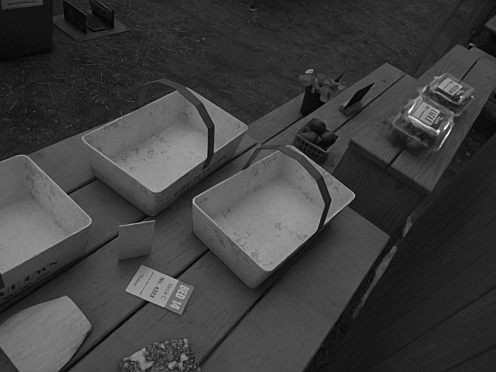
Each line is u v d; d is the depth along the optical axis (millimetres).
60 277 551
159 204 634
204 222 605
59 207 573
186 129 842
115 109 1987
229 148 754
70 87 2007
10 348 456
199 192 732
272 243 693
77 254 562
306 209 775
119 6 2745
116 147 714
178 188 660
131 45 2439
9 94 1851
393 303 1091
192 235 661
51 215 601
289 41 3121
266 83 2578
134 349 513
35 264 490
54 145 714
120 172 615
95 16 2547
